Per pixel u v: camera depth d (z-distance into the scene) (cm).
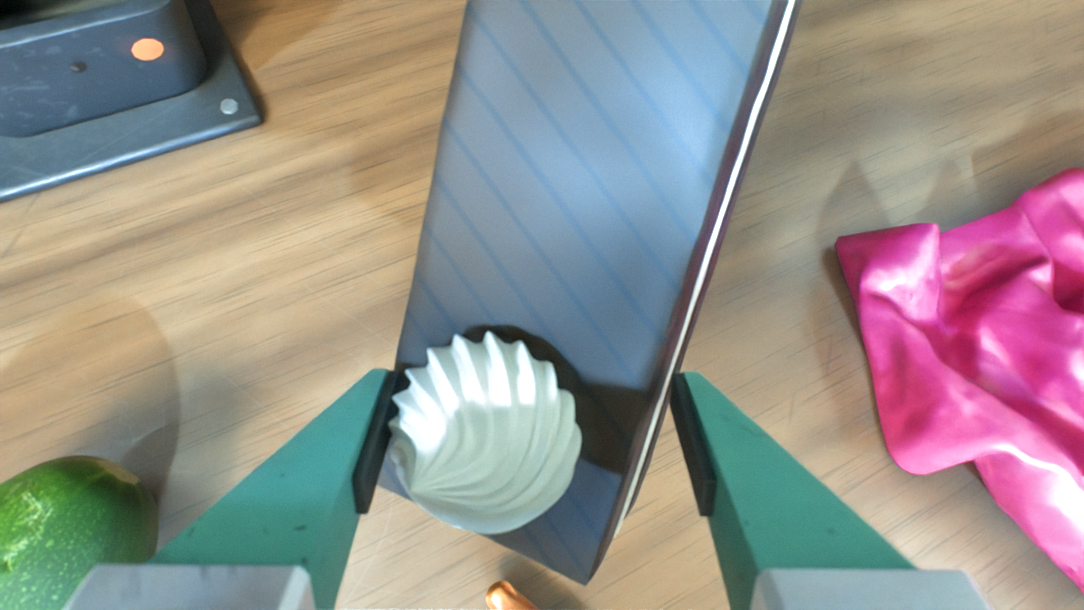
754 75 11.6
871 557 9.7
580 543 14.1
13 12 26.6
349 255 26.9
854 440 27.1
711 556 24.6
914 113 34.4
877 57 35.5
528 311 13.6
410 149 29.1
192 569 9.0
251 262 26.1
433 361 13.0
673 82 11.8
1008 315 27.4
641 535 24.5
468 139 13.3
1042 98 36.2
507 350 13.1
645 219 12.4
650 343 12.8
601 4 12.0
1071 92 36.7
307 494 10.7
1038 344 26.6
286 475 11.1
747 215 30.5
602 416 13.4
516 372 12.7
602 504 13.8
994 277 29.1
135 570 9.0
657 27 11.7
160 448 23.2
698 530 24.9
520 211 13.2
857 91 34.4
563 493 14.1
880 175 32.5
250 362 24.7
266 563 9.4
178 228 26.2
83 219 25.8
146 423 23.4
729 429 12.5
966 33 37.2
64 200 25.9
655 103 12.0
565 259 13.1
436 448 12.2
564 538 14.2
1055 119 35.8
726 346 27.9
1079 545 23.8
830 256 30.3
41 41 22.7
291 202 27.3
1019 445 23.4
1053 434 25.7
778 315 28.8
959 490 27.0
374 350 25.6
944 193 32.7
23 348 23.7
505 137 13.1
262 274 26.0
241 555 9.5
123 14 23.3
